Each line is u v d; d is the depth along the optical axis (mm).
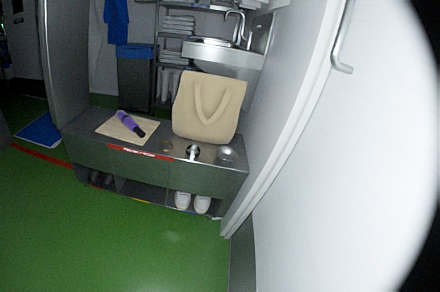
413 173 111
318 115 362
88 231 809
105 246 758
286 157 480
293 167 444
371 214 164
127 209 955
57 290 536
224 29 1594
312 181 343
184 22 1316
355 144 231
